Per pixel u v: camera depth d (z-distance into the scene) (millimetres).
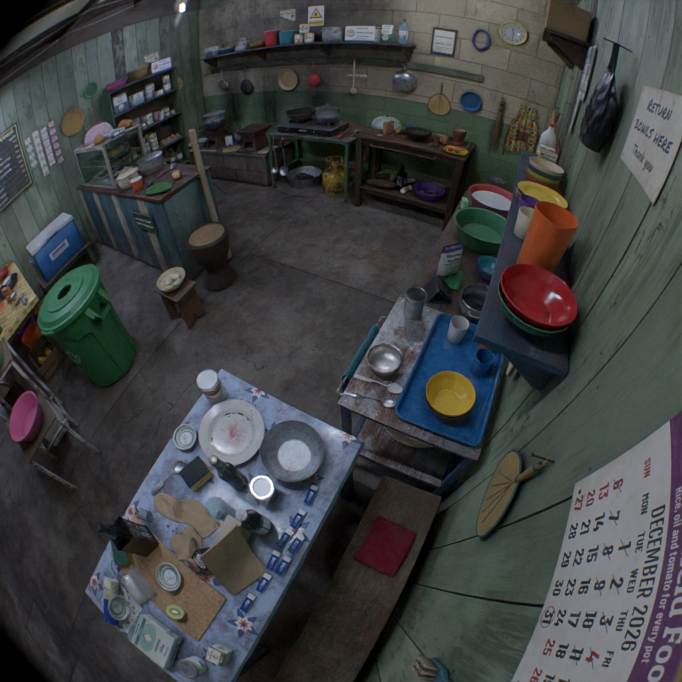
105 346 1642
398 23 2109
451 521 1135
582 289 691
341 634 868
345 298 2479
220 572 666
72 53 1151
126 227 2325
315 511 902
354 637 863
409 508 1208
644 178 416
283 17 2275
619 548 226
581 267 741
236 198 3398
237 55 2770
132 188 1998
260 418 1053
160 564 686
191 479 868
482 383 1218
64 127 1693
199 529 808
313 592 1279
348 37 2190
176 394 1876
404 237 3013
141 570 669
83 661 544
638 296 401
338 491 973
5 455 1228
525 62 1995
